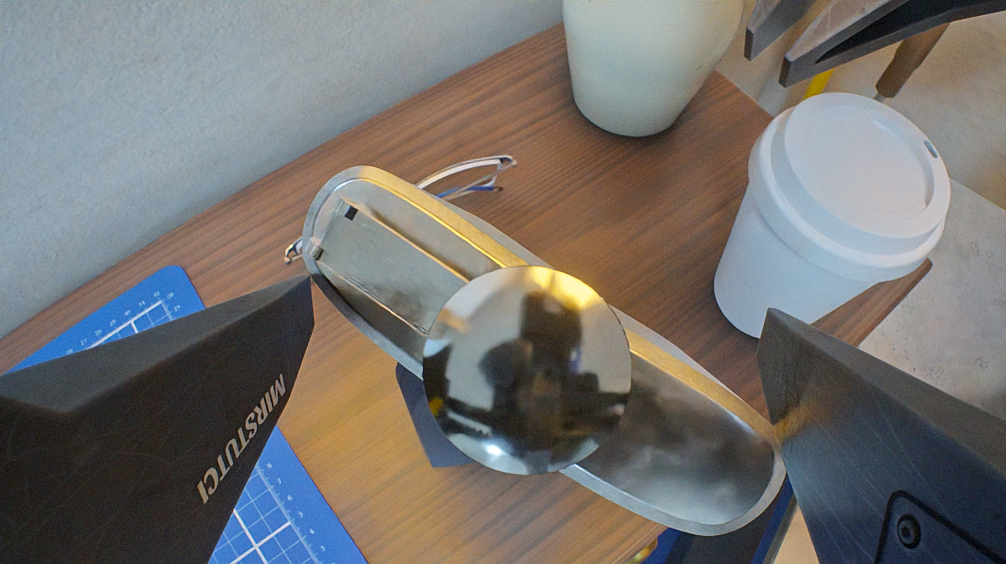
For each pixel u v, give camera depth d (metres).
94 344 0.330
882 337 0.432
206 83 0.329
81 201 0.327
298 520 0.294
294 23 0.337
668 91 0.358
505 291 0.084
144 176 0.346
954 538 0.060
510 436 0.084
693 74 0.346
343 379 0.330
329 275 0.107
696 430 0.101
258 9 0.315
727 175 0.401
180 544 0.076
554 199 0.387
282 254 0.363
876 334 0.433
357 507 0.300
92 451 0.060
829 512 0.084
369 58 0.395
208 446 0.081
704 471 0.101
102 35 0.268
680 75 0.343
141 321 0.338
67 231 0.335
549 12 0.473
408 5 0.381
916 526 0.066
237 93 0.348
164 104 0.320
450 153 0.401
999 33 0.583
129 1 0.265
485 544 0.295
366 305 0.106
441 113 0.416
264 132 0.384
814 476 0.088
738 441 0.100
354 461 0.311
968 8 0.098
